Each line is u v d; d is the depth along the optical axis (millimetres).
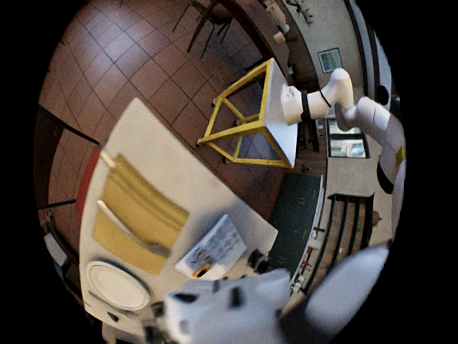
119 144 145
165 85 819
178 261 208
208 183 256
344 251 565
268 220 1838
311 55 1866
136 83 662
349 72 1022
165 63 791
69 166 265
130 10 369
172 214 206
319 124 2209
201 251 238
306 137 1980
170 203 204
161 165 196
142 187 172
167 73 816
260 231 396
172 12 707
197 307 55
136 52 599
